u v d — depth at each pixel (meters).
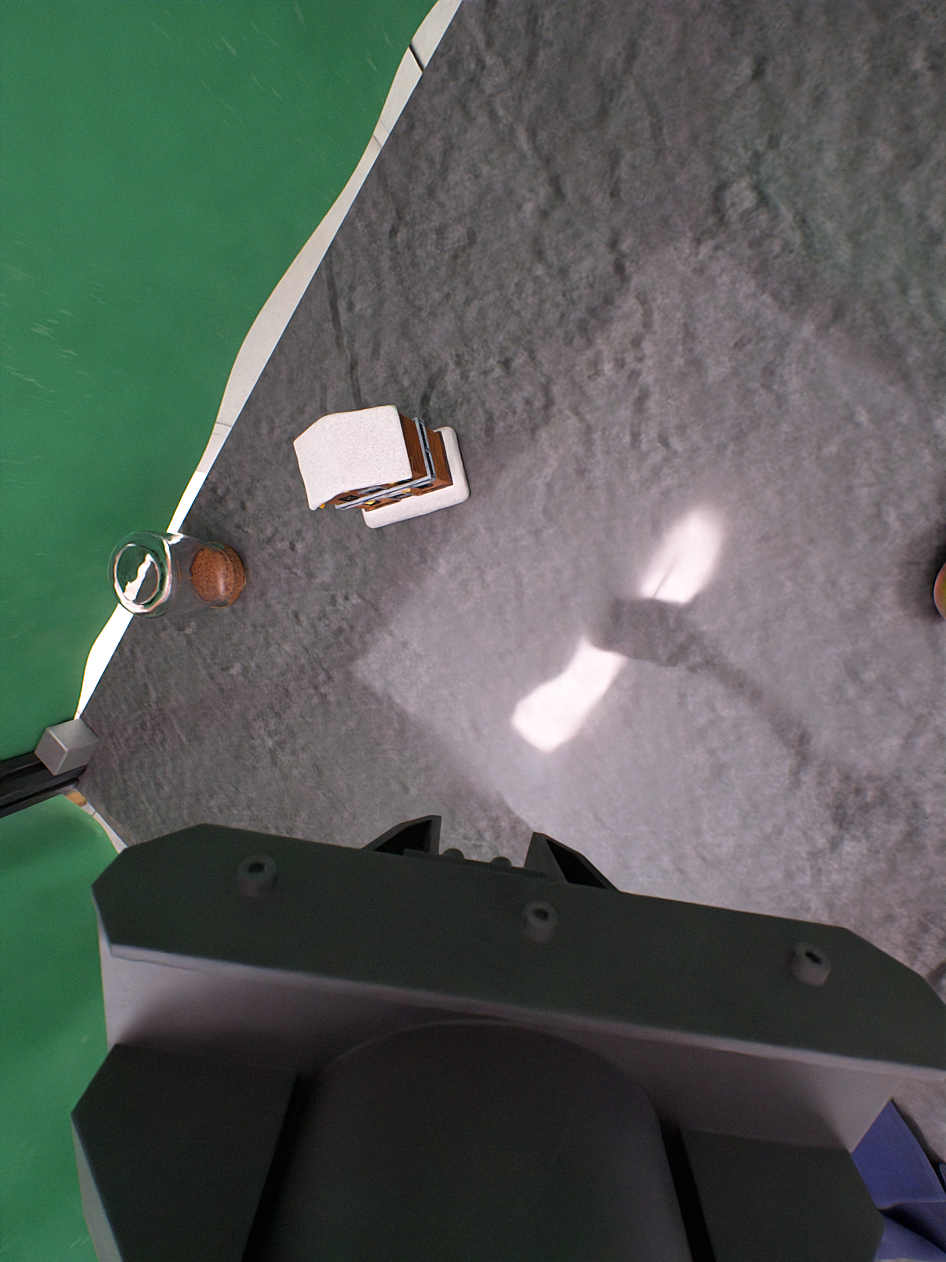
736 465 0.348
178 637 0.523
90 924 0.533
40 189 0.283
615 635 0.388
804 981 0.072
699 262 0.337
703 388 0.347
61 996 0.470
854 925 0.366
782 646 0.355
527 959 0.067
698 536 0.361
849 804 0.356
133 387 0.393
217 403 0.463
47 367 0.339
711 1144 0.080
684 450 0.356
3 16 0.229
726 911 0.081
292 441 0.450
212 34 0.284
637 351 0.356
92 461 0.402
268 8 0.295
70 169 0.286
